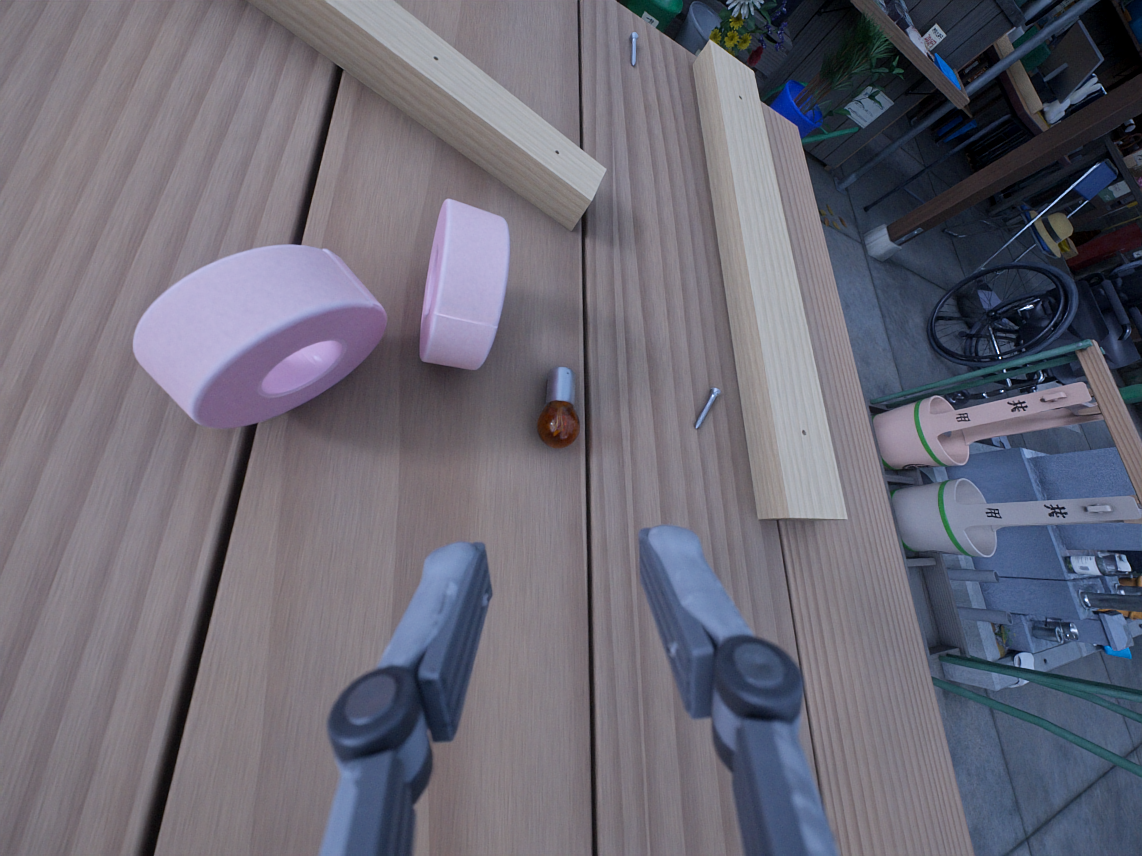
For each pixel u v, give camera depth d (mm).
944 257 3019
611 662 199
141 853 119
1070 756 1856
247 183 183
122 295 151
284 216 186
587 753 182
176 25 188
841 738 254
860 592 302
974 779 1493
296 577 152
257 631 143
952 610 1277
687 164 355
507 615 183
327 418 172
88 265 149
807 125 1680
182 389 112
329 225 195
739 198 333
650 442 249
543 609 191
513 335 225
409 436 185
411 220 216
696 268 319
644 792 189
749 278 308
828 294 409
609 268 275
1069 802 1752
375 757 51
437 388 197
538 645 185
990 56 2040
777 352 297
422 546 175
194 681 142
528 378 222
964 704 1592
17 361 134
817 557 291
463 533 184
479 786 160
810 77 1942
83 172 156
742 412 297
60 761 116
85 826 115
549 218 262
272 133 194
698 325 301
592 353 247
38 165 151
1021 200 3876
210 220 172
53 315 141
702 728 212
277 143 194
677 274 306
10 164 147
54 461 132
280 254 118
